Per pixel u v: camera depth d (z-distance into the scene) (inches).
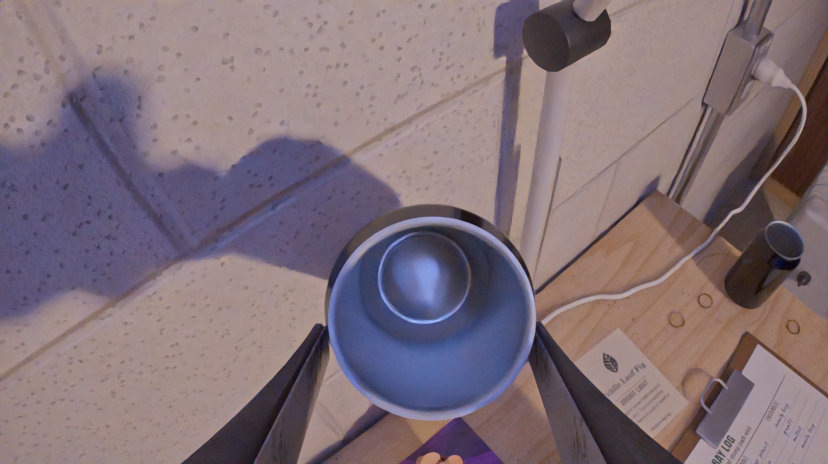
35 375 7.09
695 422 18.57
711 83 22.87
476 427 19.47
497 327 7.68
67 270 6.56
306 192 9.29
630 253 24.43
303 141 8.46
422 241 9.46
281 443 3.88
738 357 20.19
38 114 5.01
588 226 23.12
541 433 19.12
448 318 9.68
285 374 4.63
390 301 9.46
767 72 20.54
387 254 9.66
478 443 18.96
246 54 6.67
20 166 5.18
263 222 9.00
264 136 7.82
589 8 8.13
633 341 21.39
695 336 21.25
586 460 3.61
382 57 8.44
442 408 5.20
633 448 3.33
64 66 4.93
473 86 10.66
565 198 18.67
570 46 8.50
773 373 19.41
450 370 7.41
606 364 20.78
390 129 9.78
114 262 7.15
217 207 8.03
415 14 8.29
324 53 7.58
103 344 7.91
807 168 65.71
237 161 7.75
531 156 14.58
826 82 54.77
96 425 8.93
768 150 66.31
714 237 24.72
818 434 17.24
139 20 5.28
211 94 6.68
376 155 9.99
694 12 16.42
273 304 10.73
